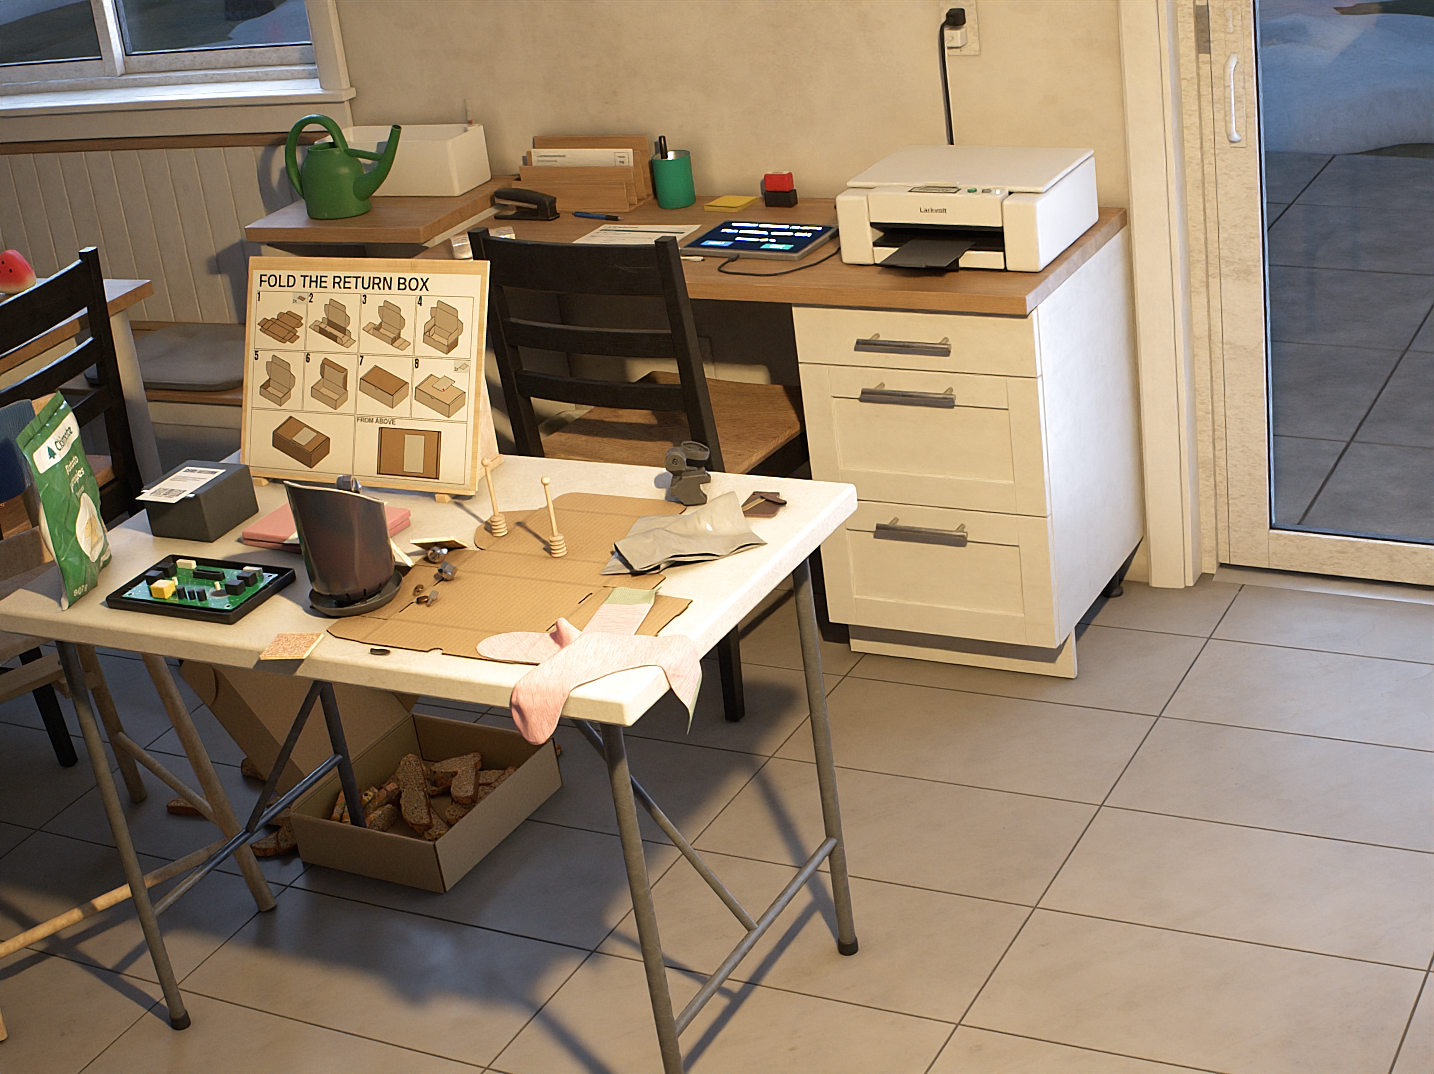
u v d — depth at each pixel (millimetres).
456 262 2964
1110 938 3196
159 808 3825
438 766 3753
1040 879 3355
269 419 3132
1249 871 3314
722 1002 3151
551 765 3719
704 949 3276
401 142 4286
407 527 2933
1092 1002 3063
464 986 3247
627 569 2717
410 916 3433
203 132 4687
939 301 3545
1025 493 3684
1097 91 3797
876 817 3565
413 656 2575
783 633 4196
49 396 3102
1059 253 3637
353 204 4239
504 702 2507
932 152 3811
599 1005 3173
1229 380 4044
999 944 3213
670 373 4219
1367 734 3640
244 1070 3103
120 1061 3146
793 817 3590
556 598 2672
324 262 3062
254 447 3149
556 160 4271
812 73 4016
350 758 3707
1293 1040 2936
